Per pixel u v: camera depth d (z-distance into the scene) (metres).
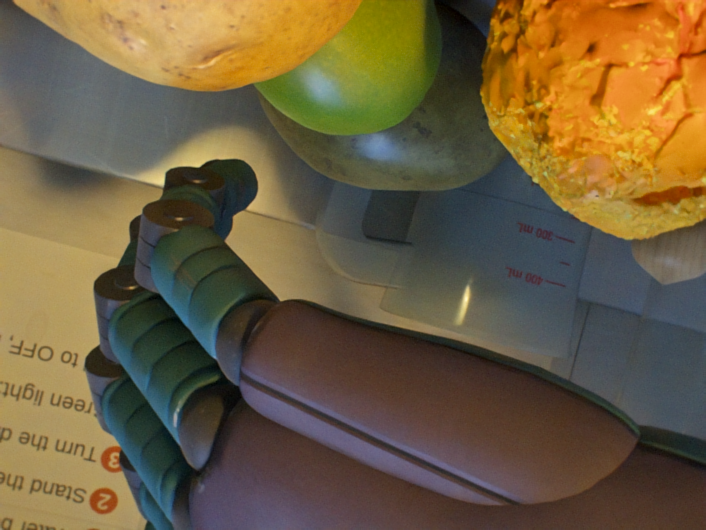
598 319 0.662
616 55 0.245
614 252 0.634
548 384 0.164
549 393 0.162
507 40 0.267
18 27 0.544
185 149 0.569
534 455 0.157
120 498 0.597
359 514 0.170
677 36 0.244
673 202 0.259
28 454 0.583
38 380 0.582
